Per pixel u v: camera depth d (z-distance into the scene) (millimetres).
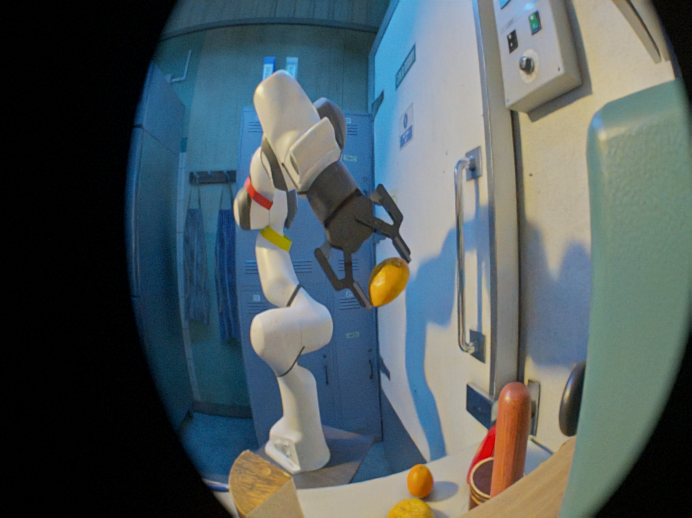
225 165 1759
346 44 2184
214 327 1655
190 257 1529
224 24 1733
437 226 875
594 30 401
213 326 1652
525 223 626
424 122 962
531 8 478
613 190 59
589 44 419
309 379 682
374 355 1709
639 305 50
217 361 1638
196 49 1623
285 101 378
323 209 381
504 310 607
